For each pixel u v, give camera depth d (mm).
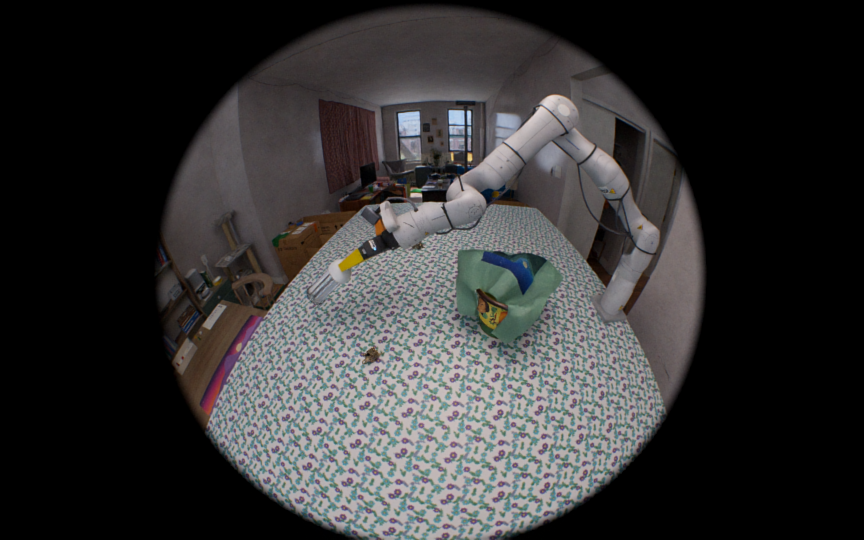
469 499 196
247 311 805
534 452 256
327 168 2866
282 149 1758
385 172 5848
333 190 3182
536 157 1900
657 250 1760
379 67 1778
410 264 793
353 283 710
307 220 2271
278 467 202
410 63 1763
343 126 3005
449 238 957
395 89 3036
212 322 707
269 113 1302
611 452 188
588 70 548
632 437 188
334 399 372
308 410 339
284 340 496
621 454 170
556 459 229
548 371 405
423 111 4681
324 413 340
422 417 349
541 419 313
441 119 4806
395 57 1514
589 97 952
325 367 439
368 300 638
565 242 924
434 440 307
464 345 494
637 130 1028
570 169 1306
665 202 1407
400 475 244
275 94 1229
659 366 420
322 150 2609
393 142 5358
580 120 1008
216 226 1343
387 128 5072
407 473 248
